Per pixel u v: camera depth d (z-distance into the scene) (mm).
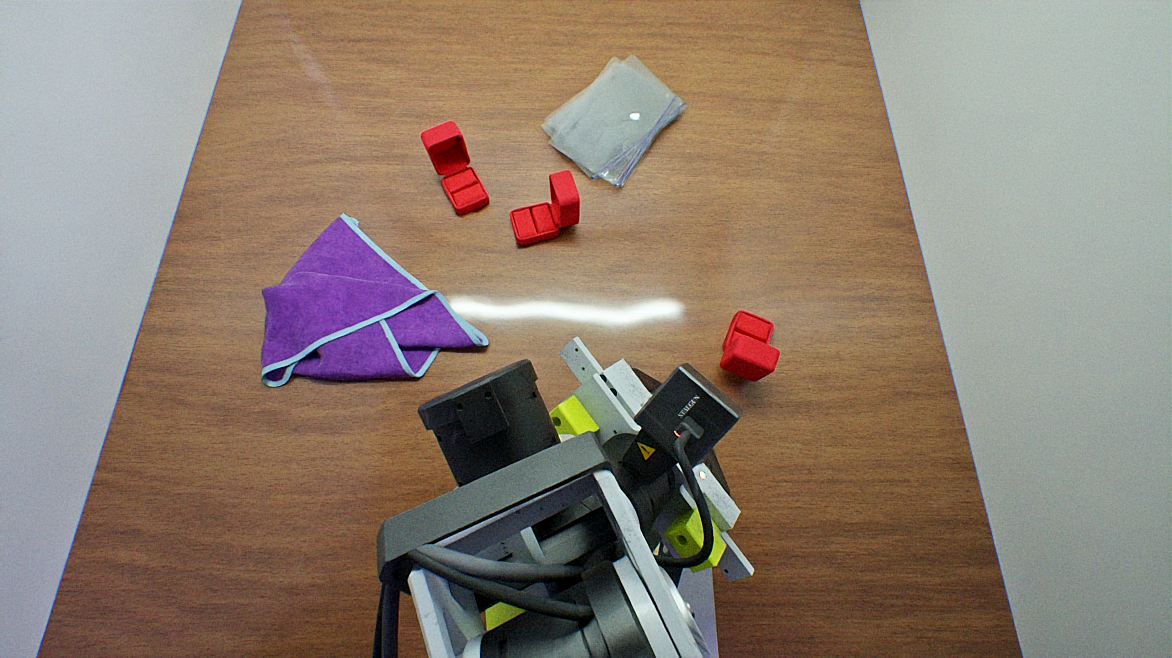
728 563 320
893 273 634
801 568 518
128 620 487
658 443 257
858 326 609
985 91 548
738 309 612
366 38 741
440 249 629
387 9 761
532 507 176
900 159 689
